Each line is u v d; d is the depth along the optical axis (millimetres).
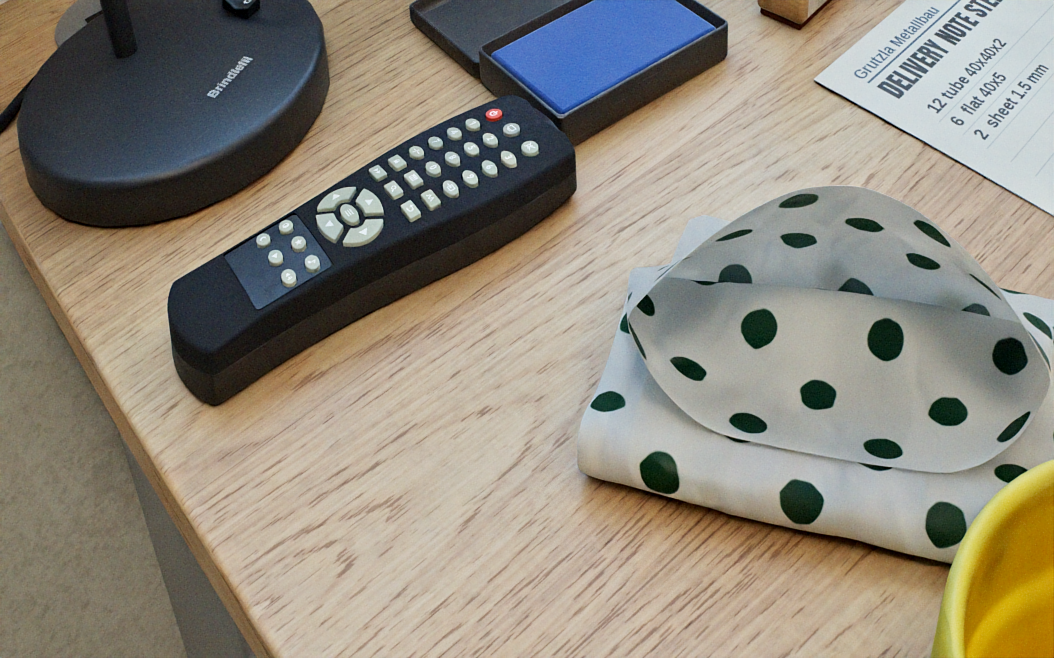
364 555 409
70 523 910
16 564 887
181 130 555
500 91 586
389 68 621
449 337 479
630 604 387
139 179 535
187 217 549
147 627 1001
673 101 579
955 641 245
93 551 935
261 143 556
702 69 591
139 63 599
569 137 553
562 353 468
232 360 459
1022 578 285
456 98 596
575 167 525
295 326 472
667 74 577
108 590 959
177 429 457
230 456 445
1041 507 276
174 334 463
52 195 553
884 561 388
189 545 445
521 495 422
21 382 838
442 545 410
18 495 868
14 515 872
